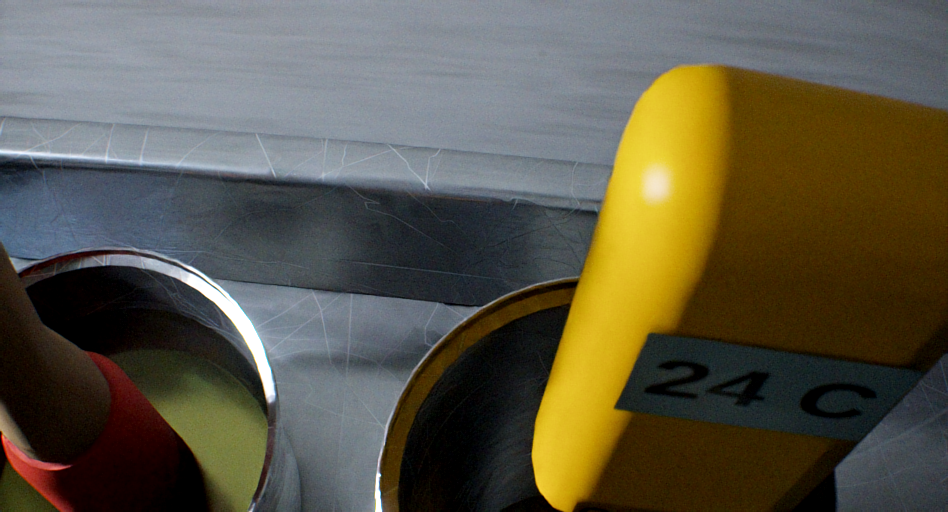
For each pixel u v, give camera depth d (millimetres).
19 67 267
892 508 284
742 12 226
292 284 309
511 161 262
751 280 104
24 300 177
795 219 99
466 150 285
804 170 99
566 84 256
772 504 155
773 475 145
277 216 275
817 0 220
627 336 118
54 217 288
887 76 238
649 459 144
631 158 106
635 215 104
